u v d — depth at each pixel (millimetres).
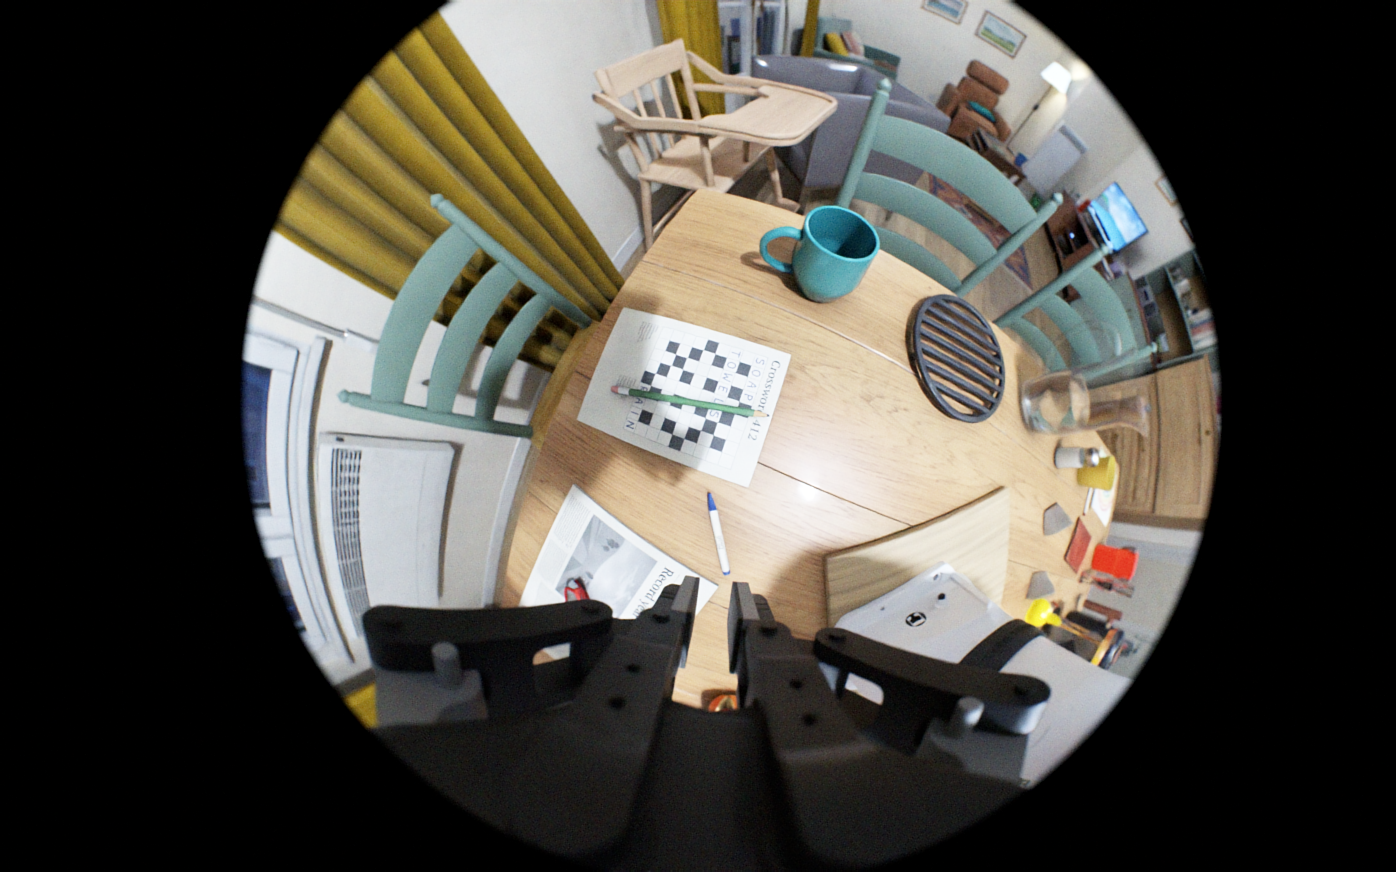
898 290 283
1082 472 208
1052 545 207
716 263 296
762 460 258
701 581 234
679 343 276
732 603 81
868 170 772
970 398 258
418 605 363
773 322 280
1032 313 1049
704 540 247
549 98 332
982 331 258
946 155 224
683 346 275
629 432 263
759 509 250
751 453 256
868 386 266
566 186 620
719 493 254
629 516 253
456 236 230
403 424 401
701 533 248
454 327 309
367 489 247
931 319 258
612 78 285
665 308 288
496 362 430
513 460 939
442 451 509
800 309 282
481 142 225
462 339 336
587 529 246
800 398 266
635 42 344
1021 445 243
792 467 256
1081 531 193
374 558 233
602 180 738
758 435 258
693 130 369
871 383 266
